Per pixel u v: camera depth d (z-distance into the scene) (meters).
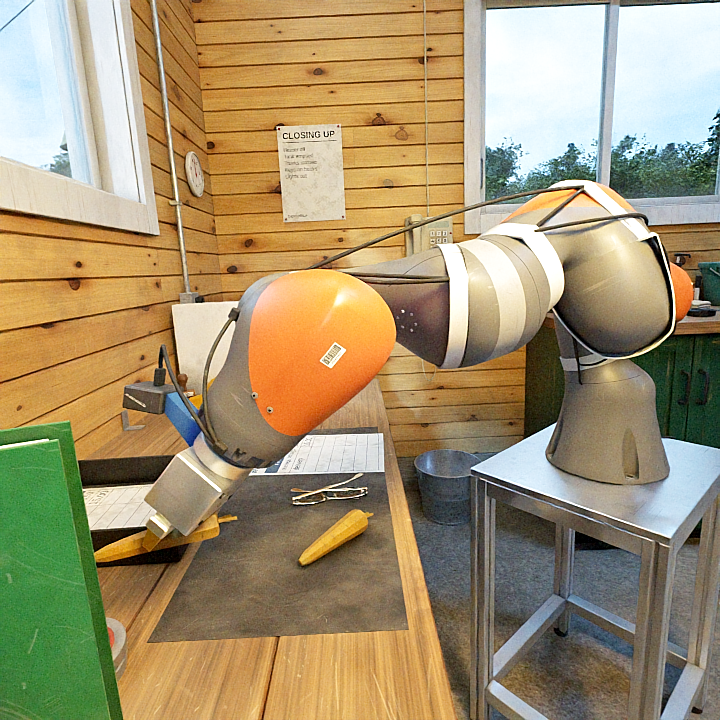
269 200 2.046
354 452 0.963
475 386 2.227
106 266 1.137
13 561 0.249
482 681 1.085
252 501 0.777
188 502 0.422
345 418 1.187
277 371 0.384
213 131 1.986
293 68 1.942
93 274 1.079
